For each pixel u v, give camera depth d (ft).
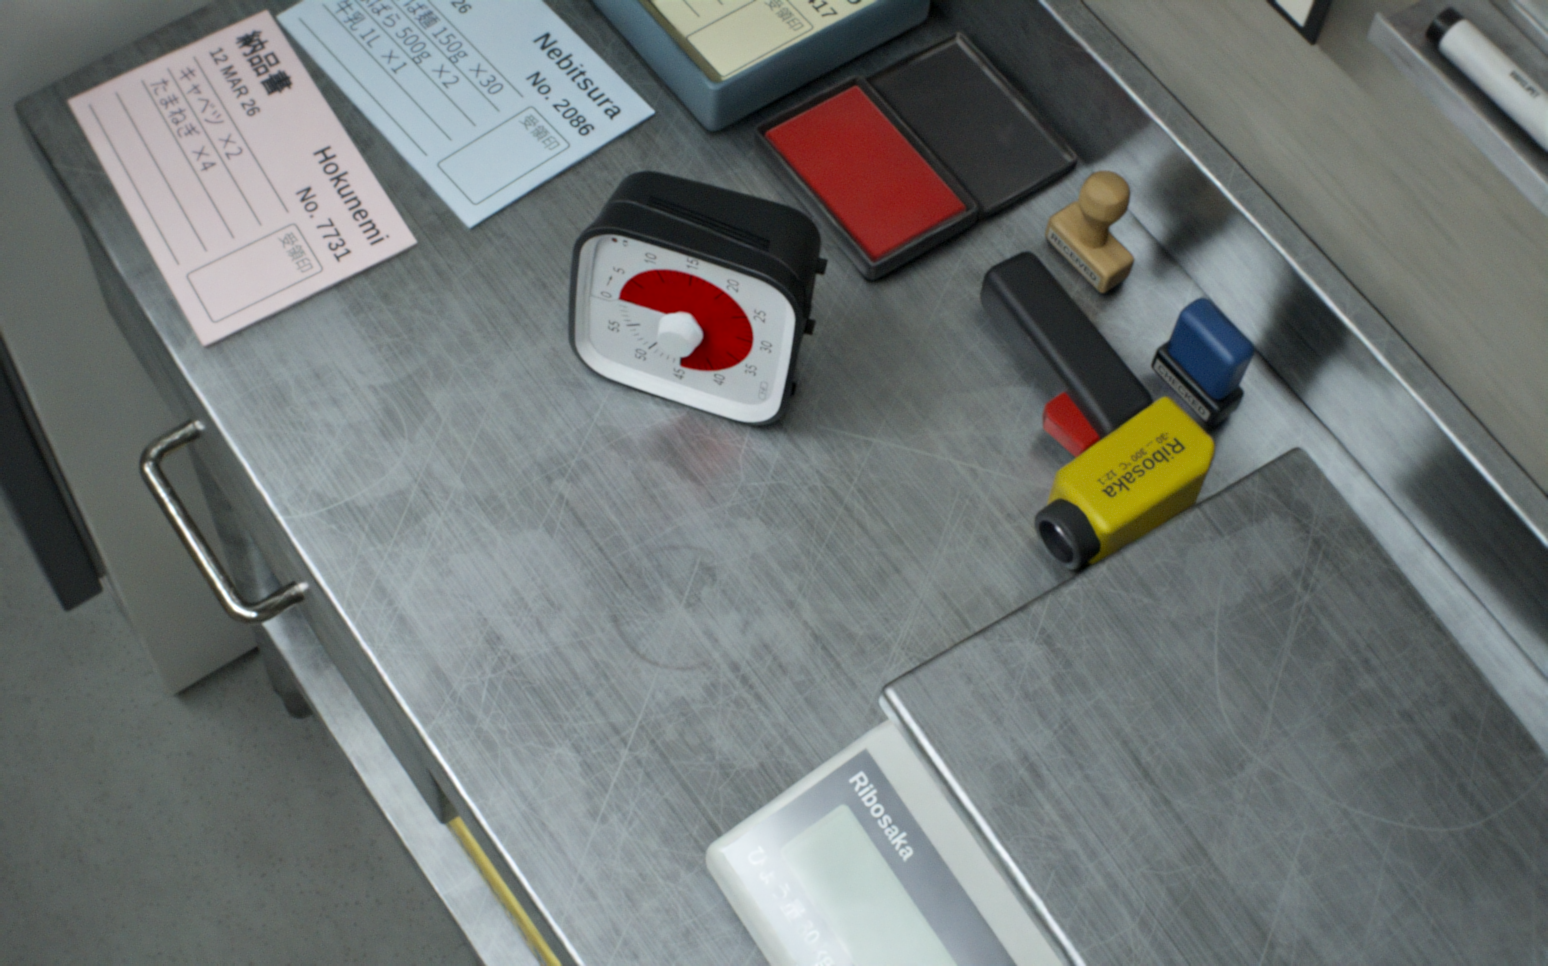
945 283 3.792
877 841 3.100
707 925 3.219
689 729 3.365
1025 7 3.829
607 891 3.232
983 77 4.007
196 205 3.748
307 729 6.230
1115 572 3.222
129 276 3.679
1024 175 3.905
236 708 6.242
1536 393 3.316
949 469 3.617
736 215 3.401
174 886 5.973
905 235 3.778
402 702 3.350
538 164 3.839
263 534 3.824
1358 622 3.213
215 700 6.249
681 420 3.623
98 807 6.063
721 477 3.578
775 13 4.028
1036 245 3.846
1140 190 3.826
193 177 3.776
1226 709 3.130
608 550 3.500
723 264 3.327
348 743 5.458
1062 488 3.474
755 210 3.415
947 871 3.065
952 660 3.135
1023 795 3.045
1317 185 3.532
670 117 3.921
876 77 3.978
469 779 3.298
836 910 3.083
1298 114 3.475
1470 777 3.106
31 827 6.016
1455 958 2.972
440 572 3.459
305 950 5.920
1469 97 2.804
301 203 3.765
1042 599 3.194
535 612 3.439
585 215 3.805
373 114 3.868
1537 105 2.739
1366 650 3.192
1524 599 3.457
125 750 6.152
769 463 3.597
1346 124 3.382
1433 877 3.028
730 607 3.468
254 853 6.040
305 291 3.679
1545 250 3.128
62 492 5.058
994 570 3.534
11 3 3.719
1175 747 3.096
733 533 3.531
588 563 3.486
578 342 3.588
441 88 3.906
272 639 5.577
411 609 3.425
